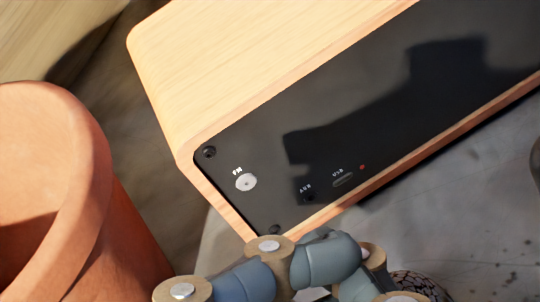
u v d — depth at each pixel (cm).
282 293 21.3
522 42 30.6
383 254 22.4
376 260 22.1
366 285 21.1
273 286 20.8
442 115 31.6
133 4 49.9
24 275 24.9
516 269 28.9
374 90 29.5
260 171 30.1
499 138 32.4
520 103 32.9
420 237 31.4
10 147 33.6
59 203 35.4
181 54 30.5
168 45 31.2
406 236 31.7
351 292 21.3
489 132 32.8
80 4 47.5
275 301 21.3
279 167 30.3
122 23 49.2
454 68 30.2
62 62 47.2
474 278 29.4
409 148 32.1
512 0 29.0
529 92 33.0
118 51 47.6
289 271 21.2
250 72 28.2
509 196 30.7
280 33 28.7
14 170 34.3
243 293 20.2
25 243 36.1
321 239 21.9
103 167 27.7
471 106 31.8
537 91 32.9
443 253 30.5
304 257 21.3
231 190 30.2
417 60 29.3
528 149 31.5
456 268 29.9
